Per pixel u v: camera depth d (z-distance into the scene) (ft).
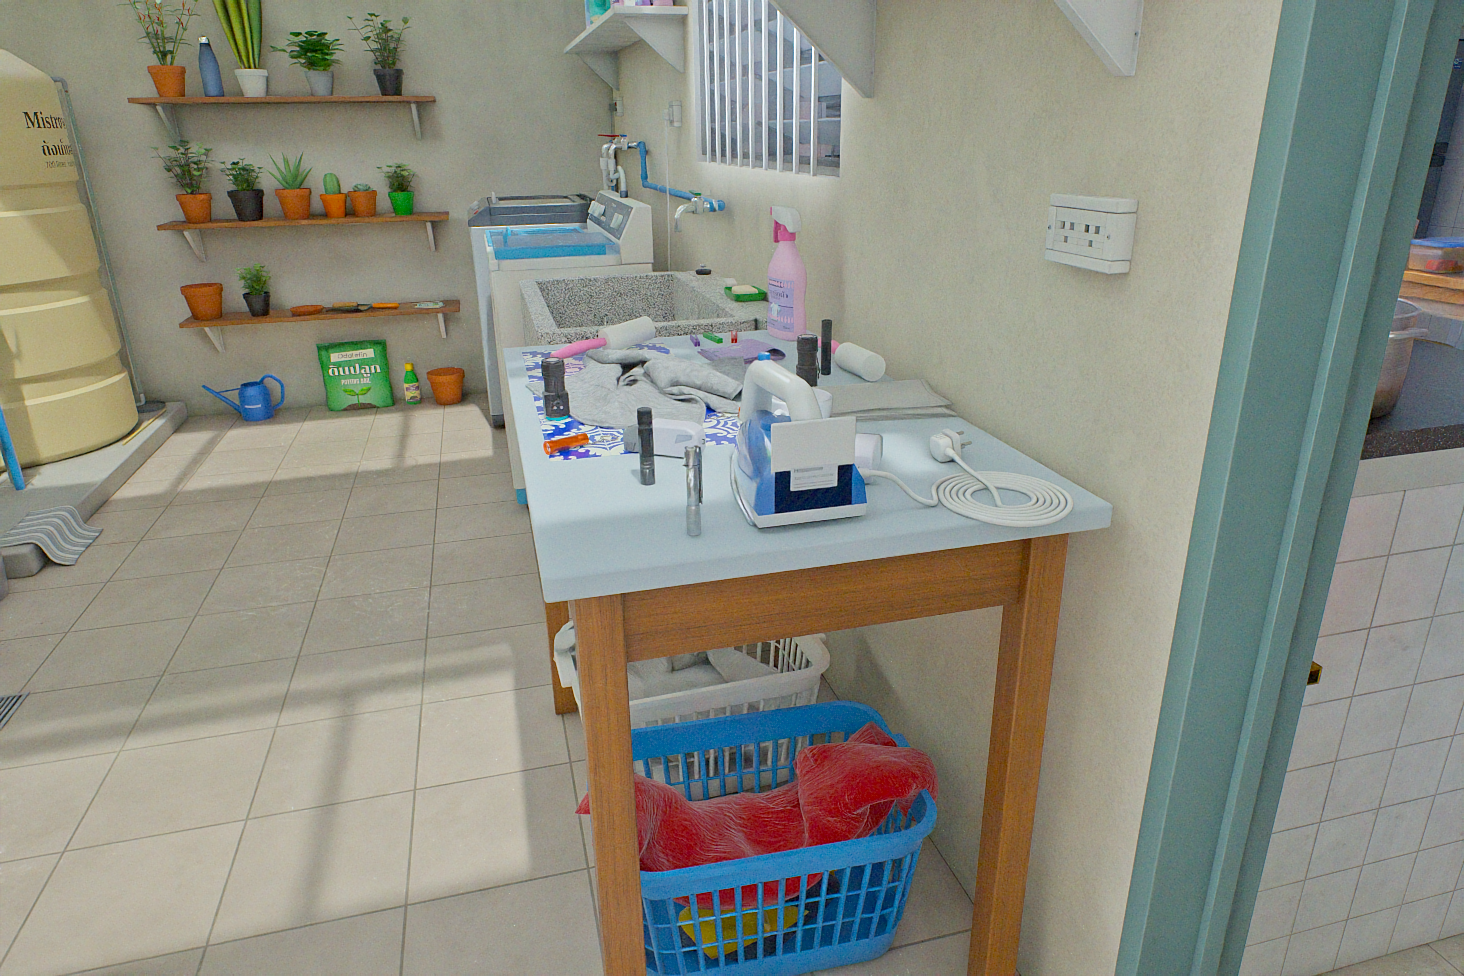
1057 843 4.133
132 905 5.084
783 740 5.772
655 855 4.327
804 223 6.458
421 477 11.346
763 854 4.581
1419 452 3.546
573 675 5.546
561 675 5.551
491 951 4.764
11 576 8.867
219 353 13.778
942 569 3.441
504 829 5.596
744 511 3.295
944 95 4.400
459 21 13.142
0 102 10.167
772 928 4.695
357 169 13.435
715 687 5.405
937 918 4.921
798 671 5.551
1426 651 3.951
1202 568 3.065
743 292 7.439
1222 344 2.897
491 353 12.684
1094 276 3.466
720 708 5.905
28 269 10.632
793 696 5.632
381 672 7.248
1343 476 3.046
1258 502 2.987
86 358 11.380
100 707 6.857
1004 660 3.738
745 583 3.241
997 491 3.502
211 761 6.246
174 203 12.984
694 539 3.132
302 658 7.459
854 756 4.689
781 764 5.857
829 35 5.011
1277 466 2.957
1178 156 2.992
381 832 5.587
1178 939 3.649
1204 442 3.015
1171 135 3.012
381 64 13.070
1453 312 8.299
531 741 6.400
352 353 13.986
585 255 9.471
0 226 10.333
